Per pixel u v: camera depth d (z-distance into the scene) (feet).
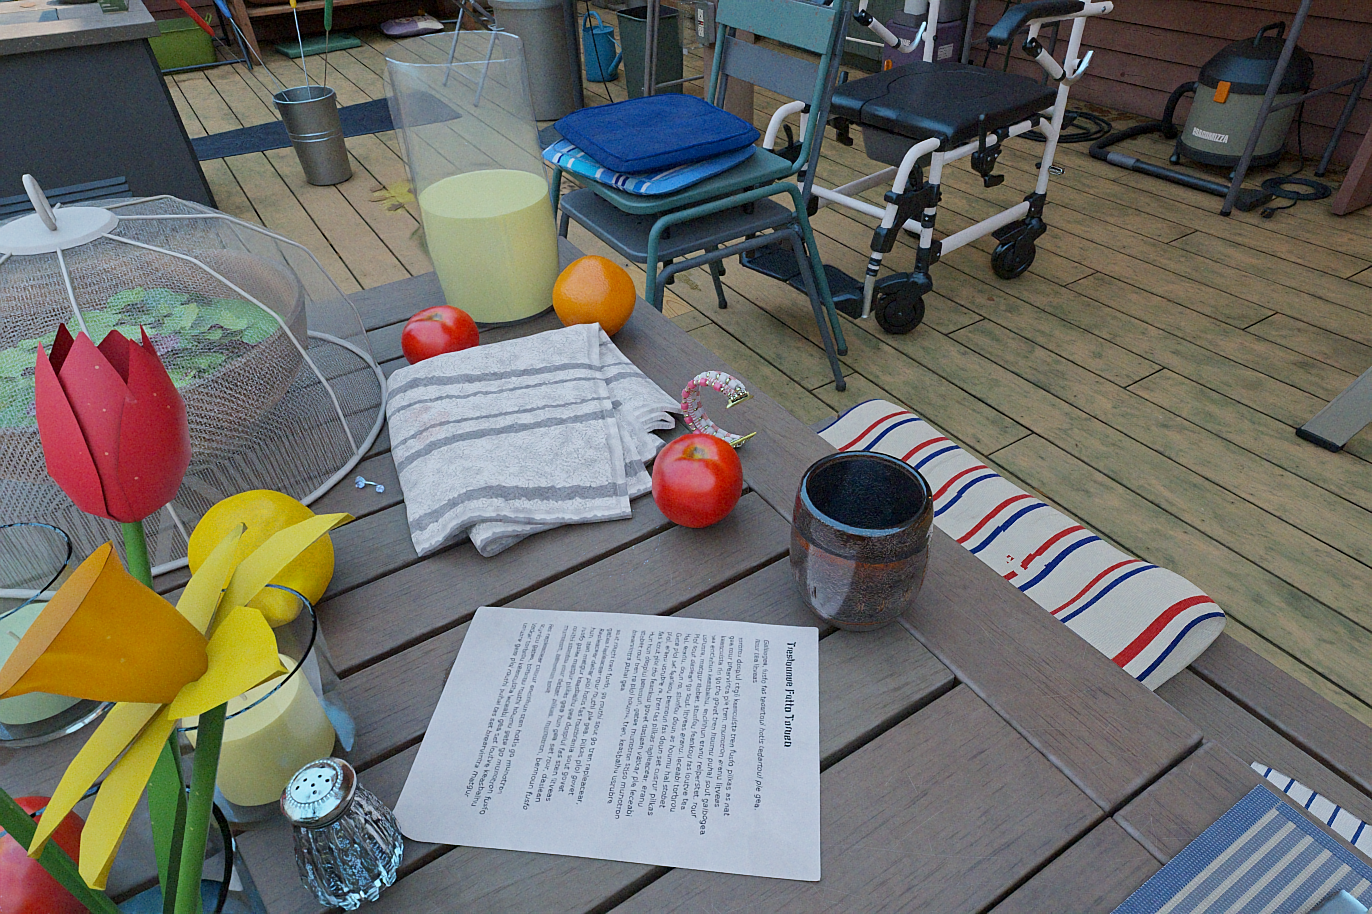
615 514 1.916
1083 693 1.523
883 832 1.338
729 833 1.344
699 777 1.421
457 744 1.488
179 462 0.779
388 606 1.753
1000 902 1.287
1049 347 6.940
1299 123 9.492
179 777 0.871
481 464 1.933
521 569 1.819
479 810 1.394
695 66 14.184
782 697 1.536
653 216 5.716
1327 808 2.325
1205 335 6.978
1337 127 9.044
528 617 1.710
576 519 1.898
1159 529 5.262
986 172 6.650
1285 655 4.510
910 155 6.069
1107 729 1.465
